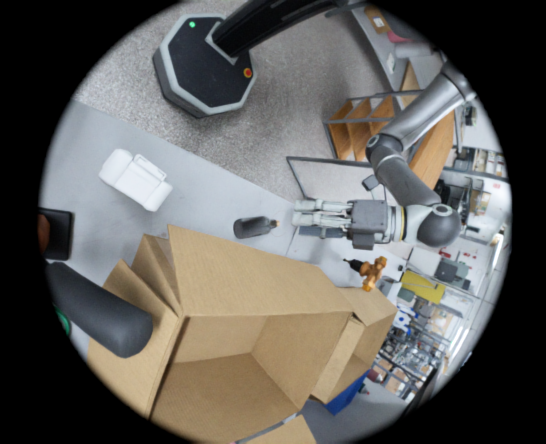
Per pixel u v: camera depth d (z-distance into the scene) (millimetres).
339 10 1442
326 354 408
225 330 457
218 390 372
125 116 963
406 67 2206
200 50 875
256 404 374
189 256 218
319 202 373
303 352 442
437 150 1280
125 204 276
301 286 335
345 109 1963
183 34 805
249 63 1045
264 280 276
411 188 367
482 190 4007
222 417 314
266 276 289
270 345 504
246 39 797
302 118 1727
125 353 112
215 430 281
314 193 2101
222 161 1382
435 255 5077
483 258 9013
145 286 180
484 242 8485
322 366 404
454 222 285
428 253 5208
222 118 1299
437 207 305
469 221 6970
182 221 337
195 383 364
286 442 320
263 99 1445
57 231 218
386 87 2489
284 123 1623
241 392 391
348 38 1815
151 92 1005
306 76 1629
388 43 1859
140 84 959
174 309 167
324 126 1909
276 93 1498
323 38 1624
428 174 1251
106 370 188
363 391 1126
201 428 273
